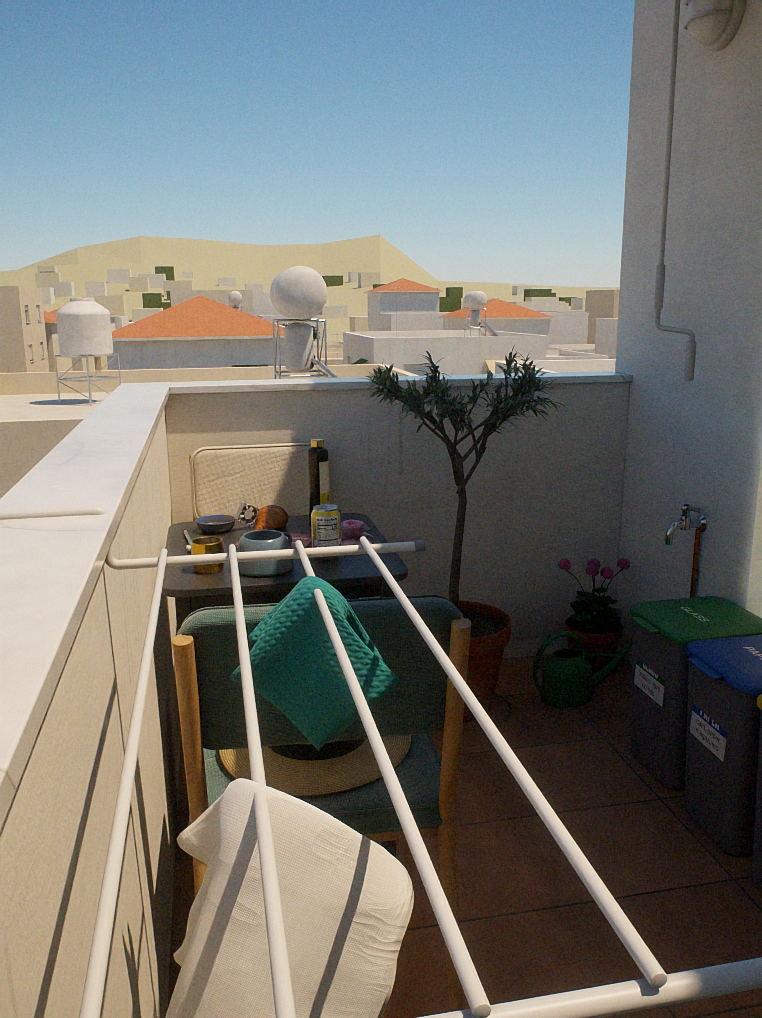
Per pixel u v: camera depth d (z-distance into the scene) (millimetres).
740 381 2343
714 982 397
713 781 2028
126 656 1260
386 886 566
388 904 564
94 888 855
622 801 2226
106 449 1503
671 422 2710
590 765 2401
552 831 499
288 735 1326
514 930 1770
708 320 2477
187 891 1896
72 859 750
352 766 1507
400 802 524
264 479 2666
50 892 653
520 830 2108
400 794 532
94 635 958
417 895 1879
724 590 2473
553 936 1752
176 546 2003
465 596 3034
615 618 2940
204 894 591
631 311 2925
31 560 852
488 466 2934
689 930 1763
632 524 3004
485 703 2667
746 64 2232
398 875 581
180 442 2713
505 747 588
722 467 2450
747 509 2344
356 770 1497
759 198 2215
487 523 2984
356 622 938
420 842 485
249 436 2751
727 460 2424
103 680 1008
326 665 920
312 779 1470
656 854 2009
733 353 2367
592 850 2027
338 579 1760
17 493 1157
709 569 2544
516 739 2549
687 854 2008
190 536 2088
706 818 2074
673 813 2172
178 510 2763
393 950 566
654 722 2298
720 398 2440
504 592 3060
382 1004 562
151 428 1767
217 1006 524
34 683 575
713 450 2490
